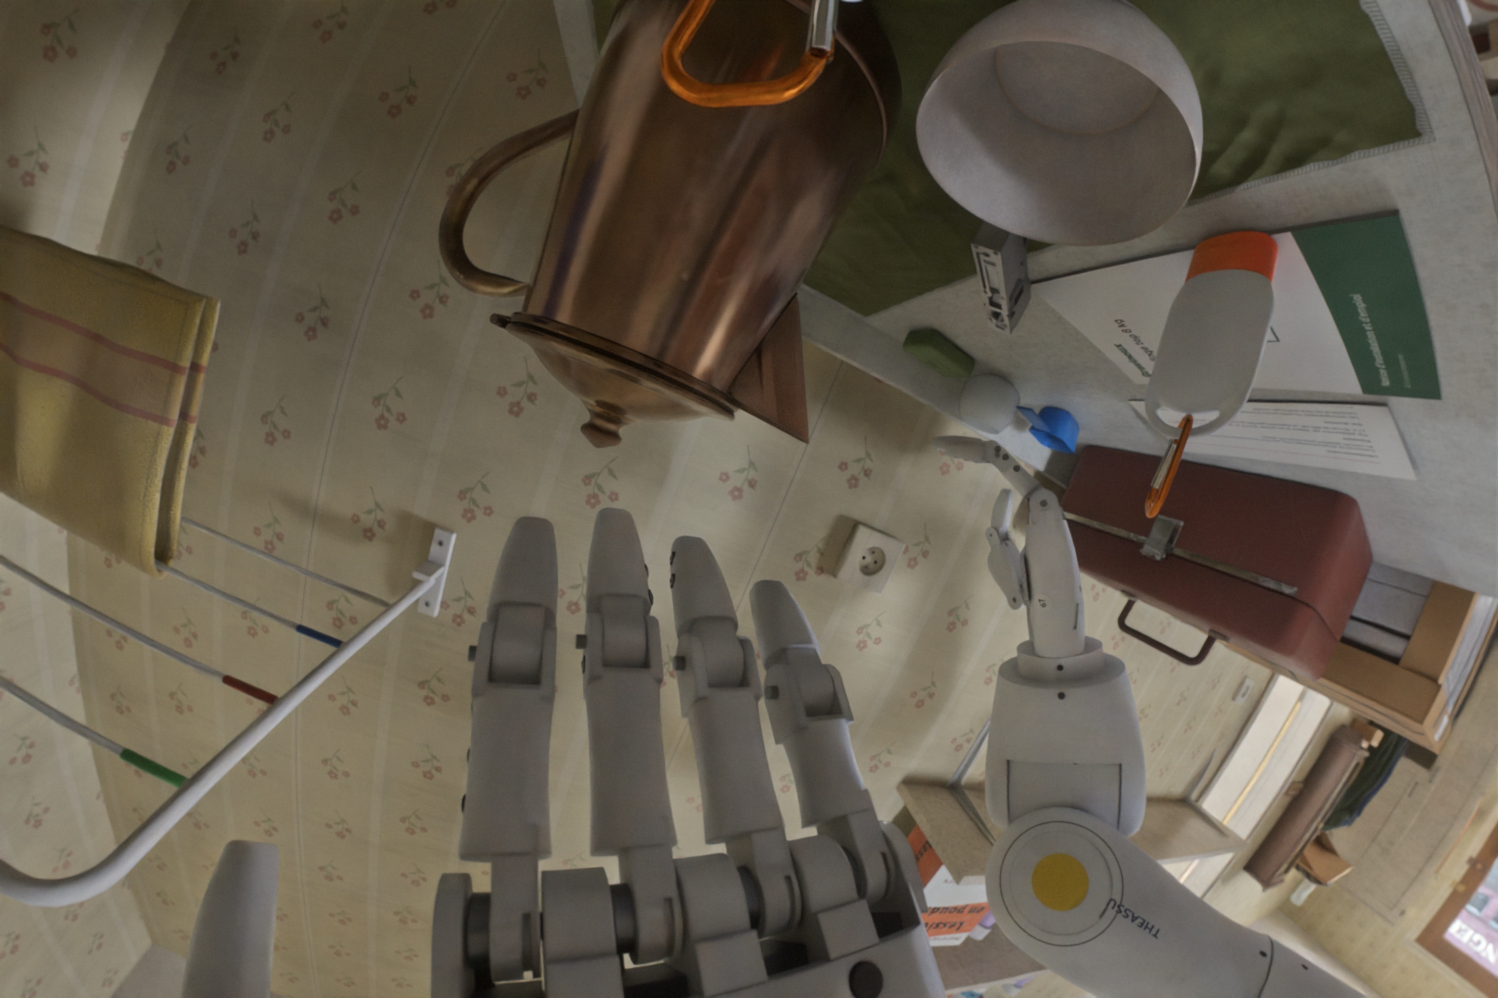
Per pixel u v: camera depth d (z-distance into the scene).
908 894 0.069
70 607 0.386
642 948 0.053
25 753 0.313
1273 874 1.313
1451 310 0.097
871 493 0.579
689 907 0.058
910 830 0.760
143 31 0.230
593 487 0.513
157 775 0.153
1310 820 1.273
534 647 0.079
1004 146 0.162
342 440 0.442
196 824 0.499
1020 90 0.142
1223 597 0.346
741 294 0.172
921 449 0.578
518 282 0.195
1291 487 0.309
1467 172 0.059
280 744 0.503
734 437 0.530
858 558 0.595
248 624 0.460
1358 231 0.104
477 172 0.184
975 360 0.472
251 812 0.515
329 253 0.390
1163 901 0.164
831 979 0.054
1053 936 0.179
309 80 0.331
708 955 0.052
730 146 0.143
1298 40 0.068
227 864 0.051
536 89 0.392
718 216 0.153
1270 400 0.238
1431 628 0.282
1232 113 0.103
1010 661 0.296
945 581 0.634
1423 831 1.399
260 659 0.473
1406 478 0.190
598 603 0.095
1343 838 1.808
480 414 0.469
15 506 0.288
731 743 0.081
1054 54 0.119
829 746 0.087
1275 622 0.298
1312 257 0.129
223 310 0.373
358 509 0.463
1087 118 0.138
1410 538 0.250
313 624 0.480
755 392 0.204
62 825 0.364
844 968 0.056
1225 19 0.077
